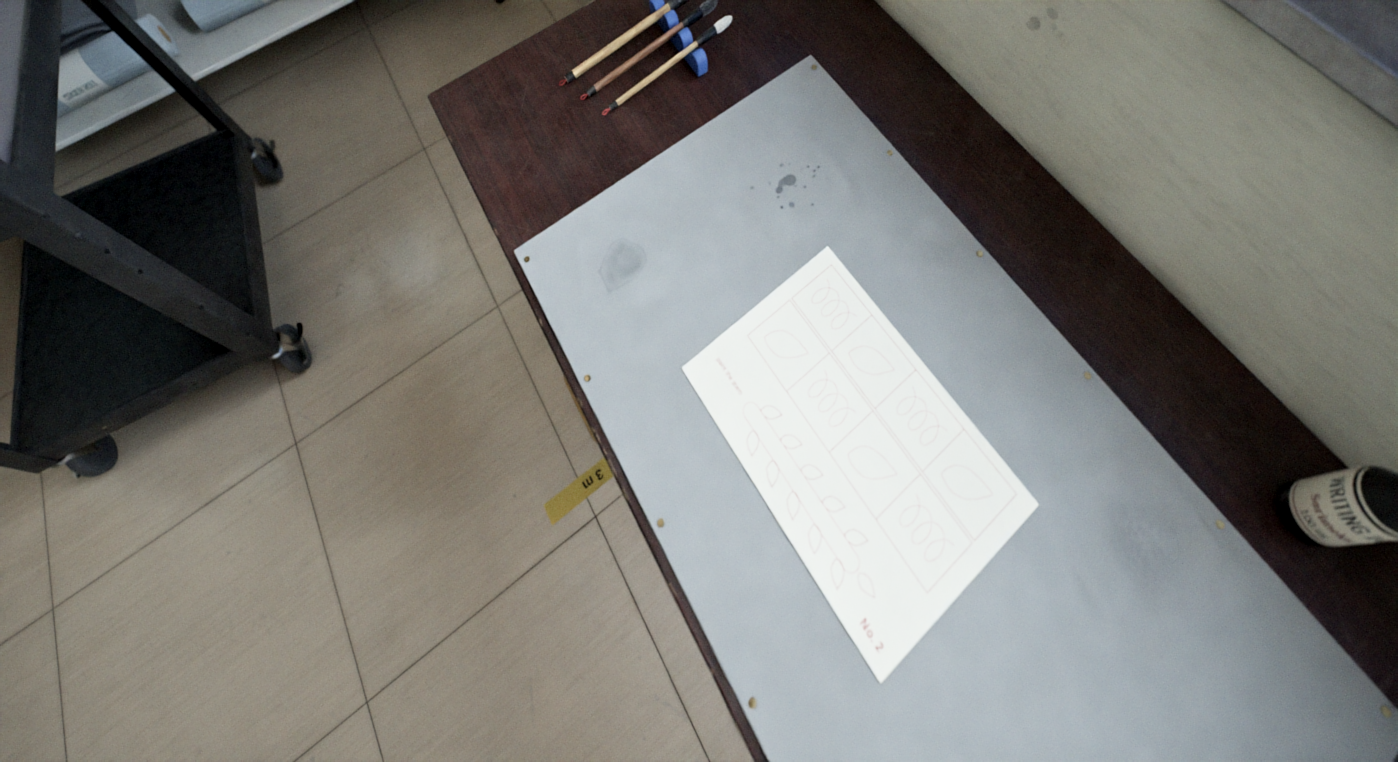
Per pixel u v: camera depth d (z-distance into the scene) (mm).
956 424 558
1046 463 541
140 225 1376
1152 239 618
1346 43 407
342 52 1862
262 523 1286
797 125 711
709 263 638
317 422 1374
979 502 529
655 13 767
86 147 1738
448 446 1341
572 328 612
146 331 1264
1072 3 579
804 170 684
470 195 1622
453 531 1266
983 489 533
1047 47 624
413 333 1458
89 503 1316
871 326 601
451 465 1323
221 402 1402
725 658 487
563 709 1127
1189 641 481
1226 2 456
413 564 1241
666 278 632
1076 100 622
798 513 530
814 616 497
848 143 697
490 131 727
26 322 1282
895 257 633
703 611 502
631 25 794
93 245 905
